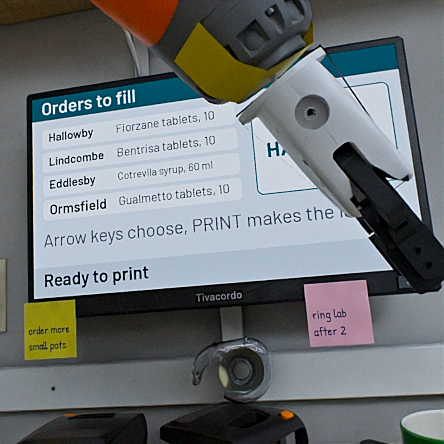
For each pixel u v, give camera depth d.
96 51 0.726
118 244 0.562
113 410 0.635
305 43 0.297
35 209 0.589
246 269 0.530
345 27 0.661
